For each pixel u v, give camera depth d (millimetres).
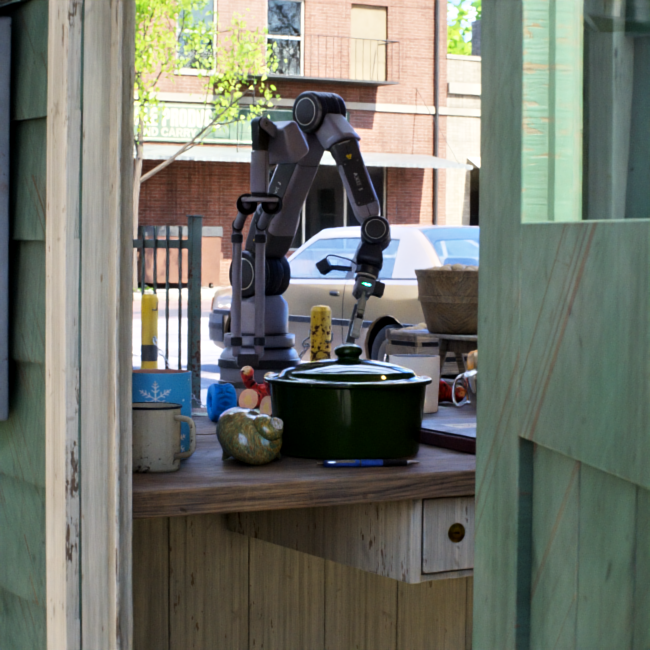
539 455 1209
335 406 2596
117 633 2174
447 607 3196
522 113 1217
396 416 2620
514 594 1232
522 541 1230
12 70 2320
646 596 990
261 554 3005
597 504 1081
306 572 3049
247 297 3768
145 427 2444
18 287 2313
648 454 958
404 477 2468
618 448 1009
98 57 2153
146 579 2901
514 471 1233
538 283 1175
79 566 2169
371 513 2599
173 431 2461
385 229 3538
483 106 1322
